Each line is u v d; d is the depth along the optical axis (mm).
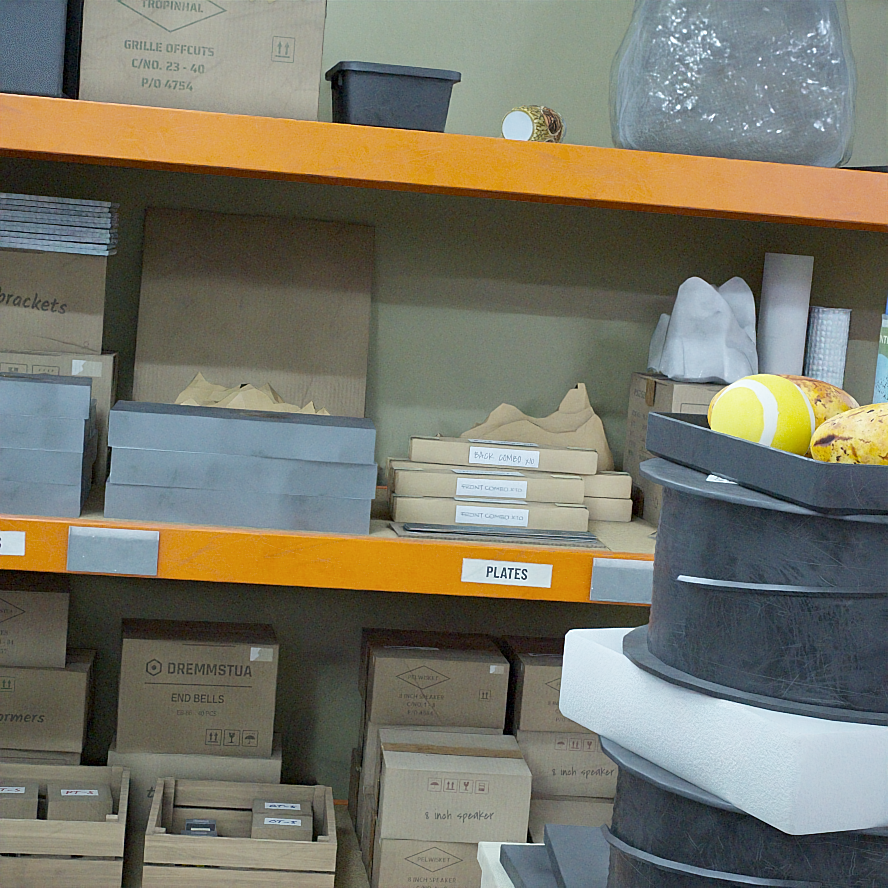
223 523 2842
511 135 3070
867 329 3525
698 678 1163
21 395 2776
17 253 3093
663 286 3466
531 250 3427
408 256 3401
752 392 1191
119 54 2769
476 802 2936
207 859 2901
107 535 2766
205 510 2837
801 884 1113
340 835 3277
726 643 1148
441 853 2943
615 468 3498
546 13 3377
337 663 3479
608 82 3406
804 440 1194
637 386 3347
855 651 1110
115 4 2760
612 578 2870
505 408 3301
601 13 3389
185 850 2896
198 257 3318
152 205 3333
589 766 3235
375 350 3415
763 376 1204
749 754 1102
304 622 3462
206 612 3437
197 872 2902
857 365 3531
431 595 3485
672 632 1189
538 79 3390
